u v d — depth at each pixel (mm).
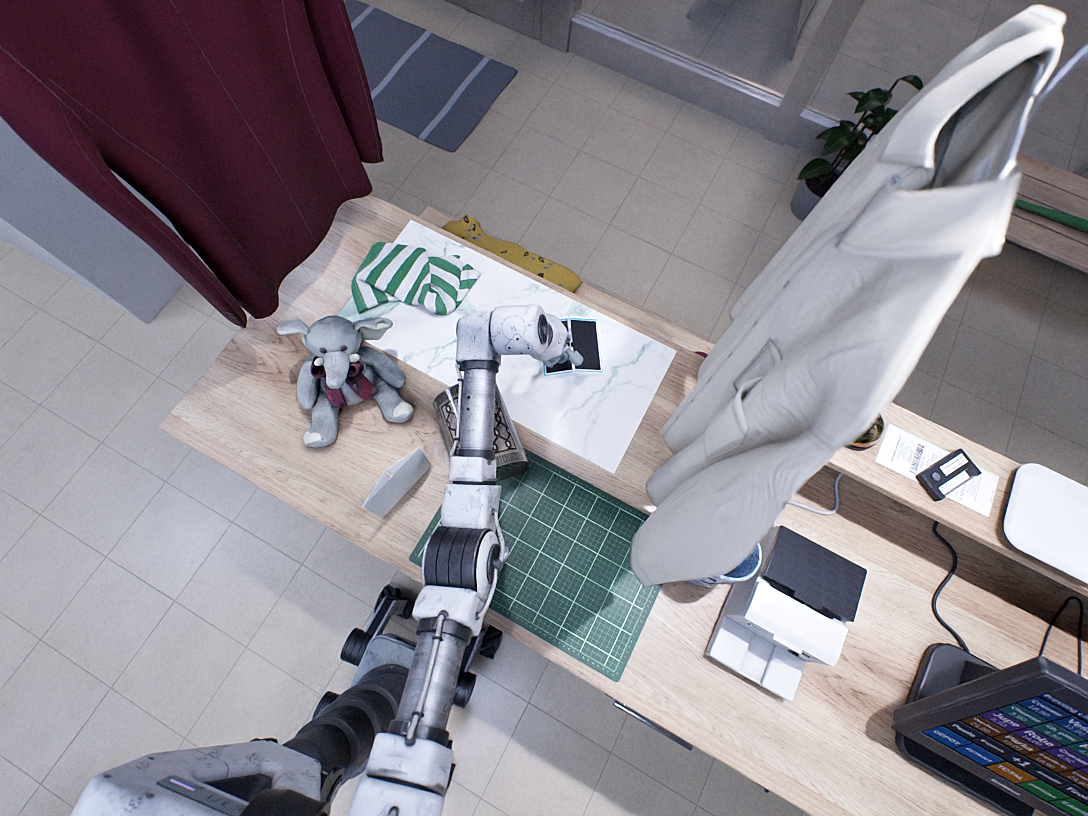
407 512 1100
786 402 489
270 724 1773
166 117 752
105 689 1791
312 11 887
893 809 959
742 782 1761
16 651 1819
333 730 977
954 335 2316
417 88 2661
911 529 1120
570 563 1075
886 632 1054
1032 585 1091
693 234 2442
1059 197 2004
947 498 954
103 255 1920
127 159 723
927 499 952
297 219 1066
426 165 2520
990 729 818
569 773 1754
